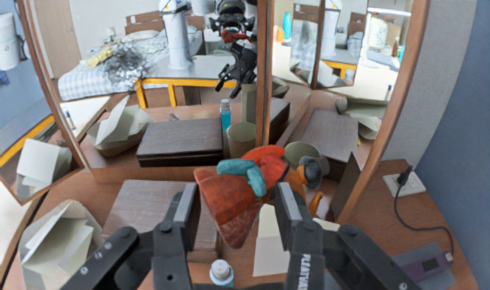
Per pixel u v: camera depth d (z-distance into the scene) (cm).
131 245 7.8
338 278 8.2
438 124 48.4
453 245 30.1
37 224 33.9
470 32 30.7
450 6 28.1
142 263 8.3
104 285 6.0
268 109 37.2
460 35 31.8
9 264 31.3
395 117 18.0
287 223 9.9
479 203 32.2
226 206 11.3
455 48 34.1
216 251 32.2
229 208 11.3
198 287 6.4
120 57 30.6
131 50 30.1
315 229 8.8
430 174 52.1
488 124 30.2
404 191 44.1
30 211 43.6
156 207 36.8
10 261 32.0
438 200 47.7
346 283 7.8
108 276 6.3
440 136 47.8
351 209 27.1
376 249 7.2
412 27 13.1
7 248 31.9
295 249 7.8
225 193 11.6
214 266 26.0
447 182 44.6
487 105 30.0
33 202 45.5
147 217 35.1
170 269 6.3
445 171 45.7
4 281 27.5
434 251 30.9
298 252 7.6
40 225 34.4
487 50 26.9
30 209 43.8
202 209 36.7
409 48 14.2
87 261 6.5
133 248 7.9
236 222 11.4
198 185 12.9
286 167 14.2
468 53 33.2
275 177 13.8
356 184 25.1
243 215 11.8
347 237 8.1
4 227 36.1
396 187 45.5
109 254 7.1
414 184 45.2
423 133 50.4
